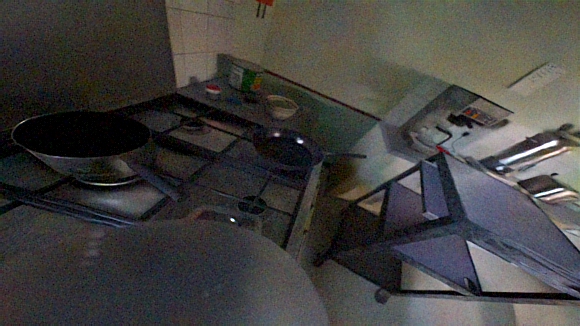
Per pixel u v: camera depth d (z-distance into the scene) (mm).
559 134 1364
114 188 404
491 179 956
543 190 1423
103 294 119
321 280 1197
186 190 463
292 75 1388
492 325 1415
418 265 807
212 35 752
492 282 1764
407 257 804
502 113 963
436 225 617
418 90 1299
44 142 352
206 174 520
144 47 537
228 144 648
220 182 518
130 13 459
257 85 925
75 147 397
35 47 352
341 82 1361
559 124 1308
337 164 1956
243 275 157
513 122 1352
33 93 385
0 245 284
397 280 1200
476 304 1505
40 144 344
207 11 662
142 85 600
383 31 1082
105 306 115
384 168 1298
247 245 182
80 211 321
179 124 577
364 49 1171
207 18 680
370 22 1061
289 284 169
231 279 151
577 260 619
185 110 702
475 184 810
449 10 963
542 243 618
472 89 1236
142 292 126
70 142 400
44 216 328
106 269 130
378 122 1564
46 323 103
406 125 1423
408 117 1475
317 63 1289
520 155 1226
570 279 513
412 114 1451
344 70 1292
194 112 713
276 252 190
